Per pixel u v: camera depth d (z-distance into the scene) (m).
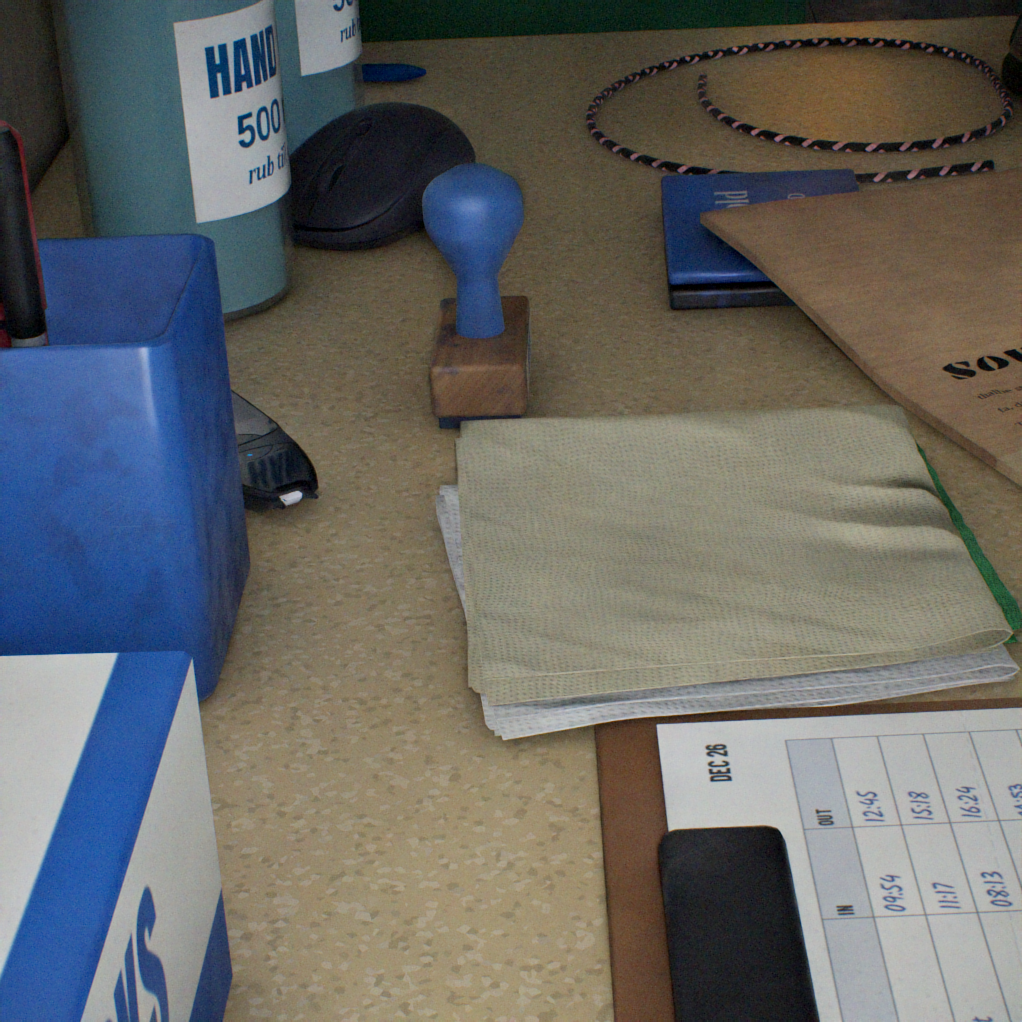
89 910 0.388
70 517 0.578
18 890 0.394
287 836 0.548
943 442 0.724
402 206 0.902
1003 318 0.787
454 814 0.553
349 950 0.508
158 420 0.566
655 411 0.756
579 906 0.518
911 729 0.568
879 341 0.773
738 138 1.010
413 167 0.905
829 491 0.665
